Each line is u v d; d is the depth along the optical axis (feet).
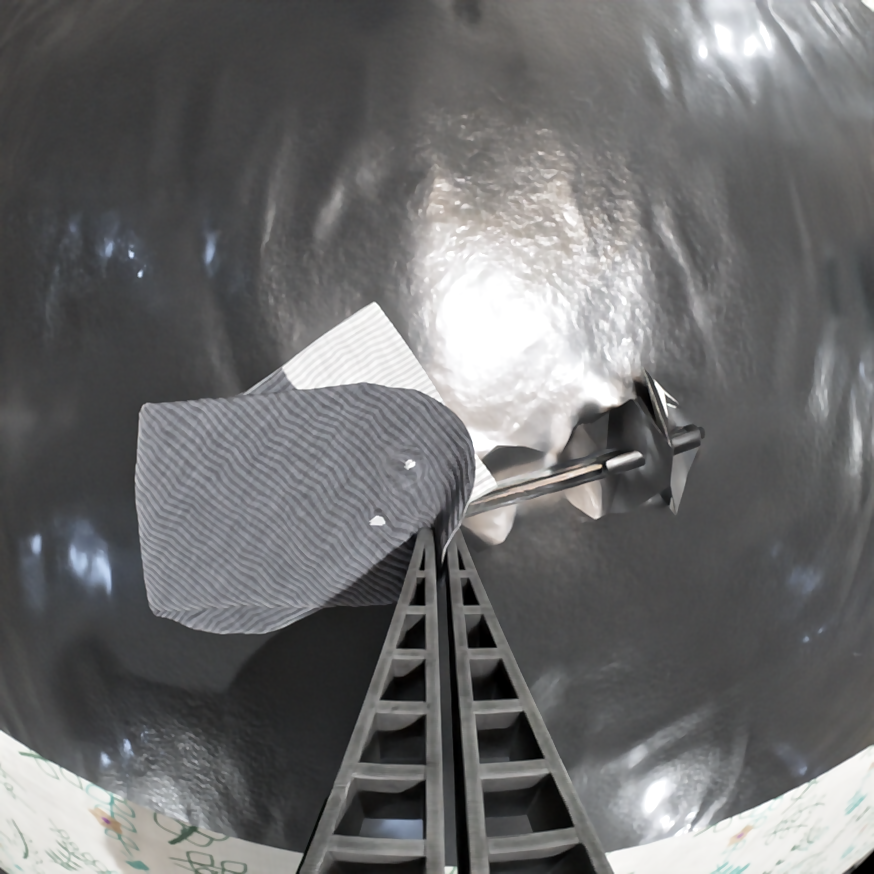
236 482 0.443
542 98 0.459
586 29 0.453
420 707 0.220
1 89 0.407
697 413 0.488
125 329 0.455
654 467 0.450
